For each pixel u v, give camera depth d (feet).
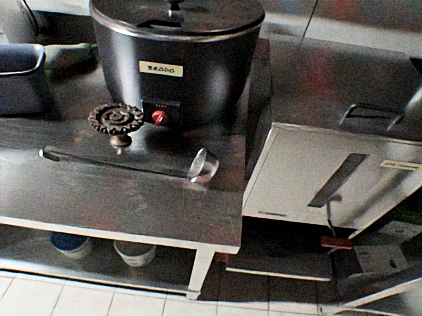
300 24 2.767
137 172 1.926
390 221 3.867
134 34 1.609
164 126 2.257
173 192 1.842
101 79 2.607
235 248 1.654
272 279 4.189
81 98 2.399
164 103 1.954
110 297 3.822
